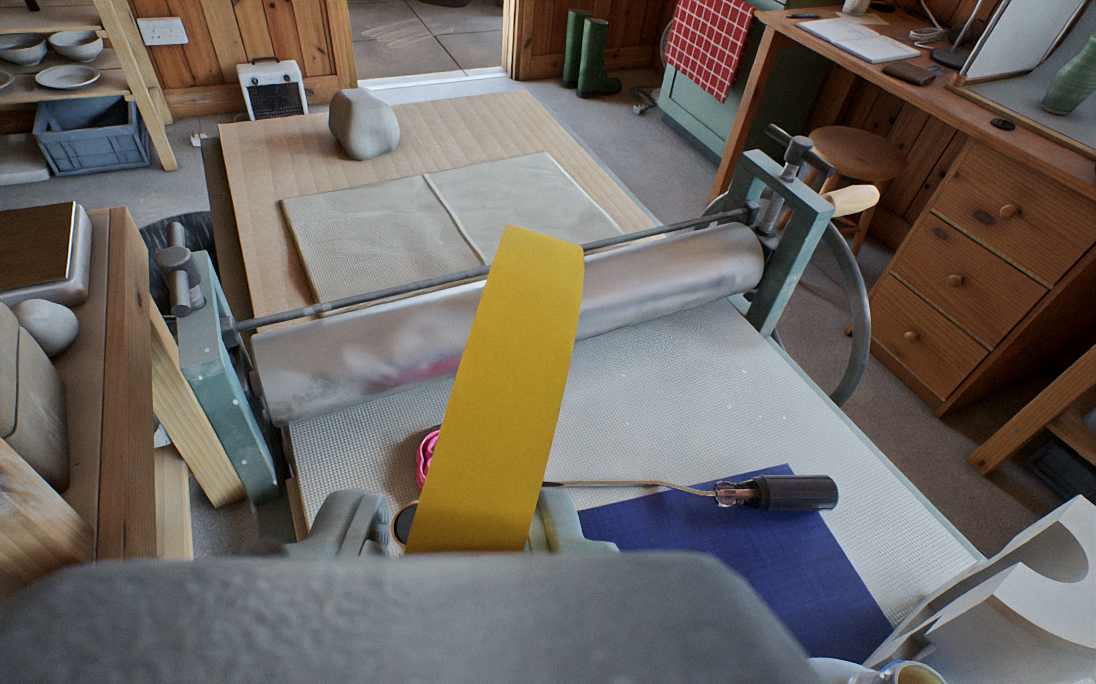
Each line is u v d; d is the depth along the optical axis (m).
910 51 1.753
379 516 0.105
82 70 2.092
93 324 0.747
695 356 0.632
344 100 0.851
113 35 1.938
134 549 0.587
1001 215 1.437
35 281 0.729
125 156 2.237
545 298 0.106
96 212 0.904
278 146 0.873
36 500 0.483
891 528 0.510
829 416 0.591
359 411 0.544
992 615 0.310
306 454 0.508
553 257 0.117
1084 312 1.628
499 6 3.948
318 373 0.472
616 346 0.632
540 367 0.097
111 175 2.233
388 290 0.512
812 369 1.855
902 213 2.295
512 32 2.994
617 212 0.831
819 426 0.581
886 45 1.774
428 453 0.509
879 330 1.853
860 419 1.730
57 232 0.795
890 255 2.330
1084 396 1.411
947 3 1.981
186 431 1.169
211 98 2.571
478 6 3.911
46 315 0.676
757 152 0.649
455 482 0.090
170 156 2.253
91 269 0.815
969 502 1.566
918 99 1.551
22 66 2.105
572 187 0.861
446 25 3.621
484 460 0.091
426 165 0.873
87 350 0.718
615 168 2.605
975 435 1.728
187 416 1.144
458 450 0.091
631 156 2.692
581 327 0.567
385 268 0.698
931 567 0.488
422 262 0.712
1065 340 1.763
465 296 0.530
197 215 1.426
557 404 0.095
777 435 0.569
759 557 0.479
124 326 0.752
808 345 1.929
